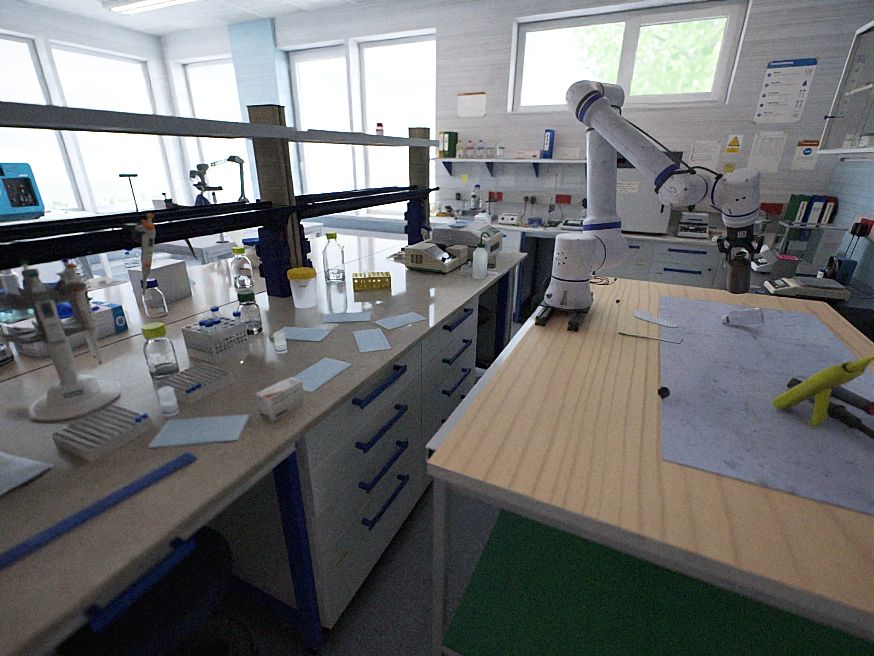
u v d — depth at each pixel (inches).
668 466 36.23
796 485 34.07
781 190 132.67
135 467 31.88
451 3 154.25
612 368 53.14
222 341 48.38
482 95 160.47
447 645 45.09
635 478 34.83
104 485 30.12
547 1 141.71
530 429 41.02
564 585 51.48
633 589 51.07
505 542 57.18
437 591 42.66
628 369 52.92
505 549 56.15
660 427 41.50
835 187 122.54
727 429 41.09
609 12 141.15
